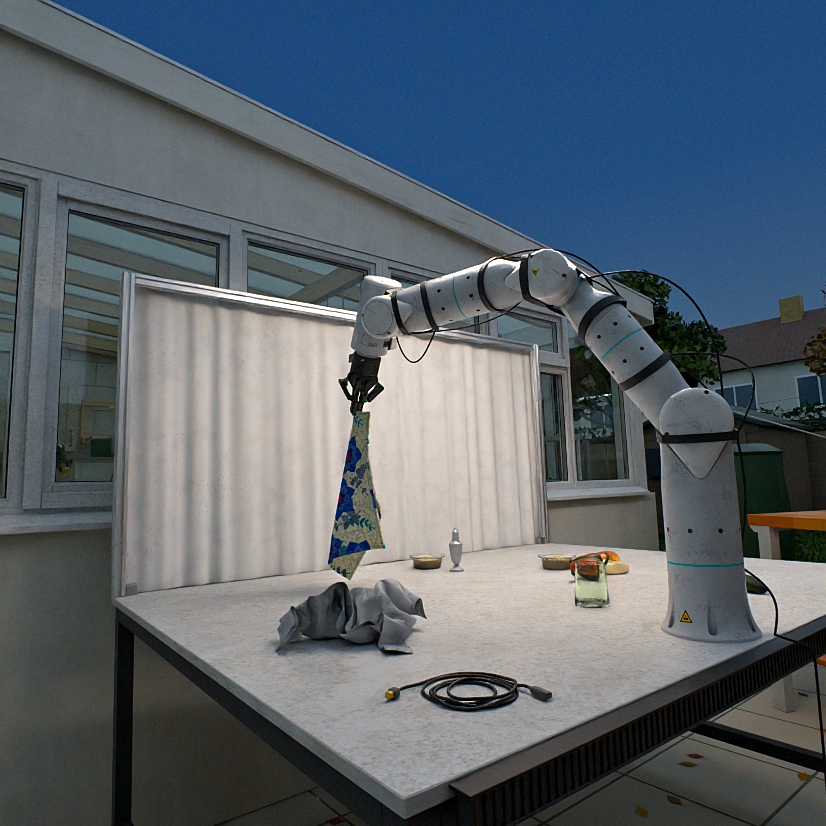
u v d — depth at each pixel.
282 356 1.930
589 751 0.614
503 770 0.557
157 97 1.961
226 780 1.852
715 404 0.992
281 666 0.896
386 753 0.594
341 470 2.028
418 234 2.677
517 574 1.719
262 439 1.871
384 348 1.523
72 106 1.819
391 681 0.814
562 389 3.255
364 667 0.881
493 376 2.533
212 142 2.100
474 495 2.379
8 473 1.628
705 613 0.971
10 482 1.621
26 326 1.688
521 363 2.639
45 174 1.755
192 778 1.790
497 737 0.624
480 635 1.046
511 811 0.544
